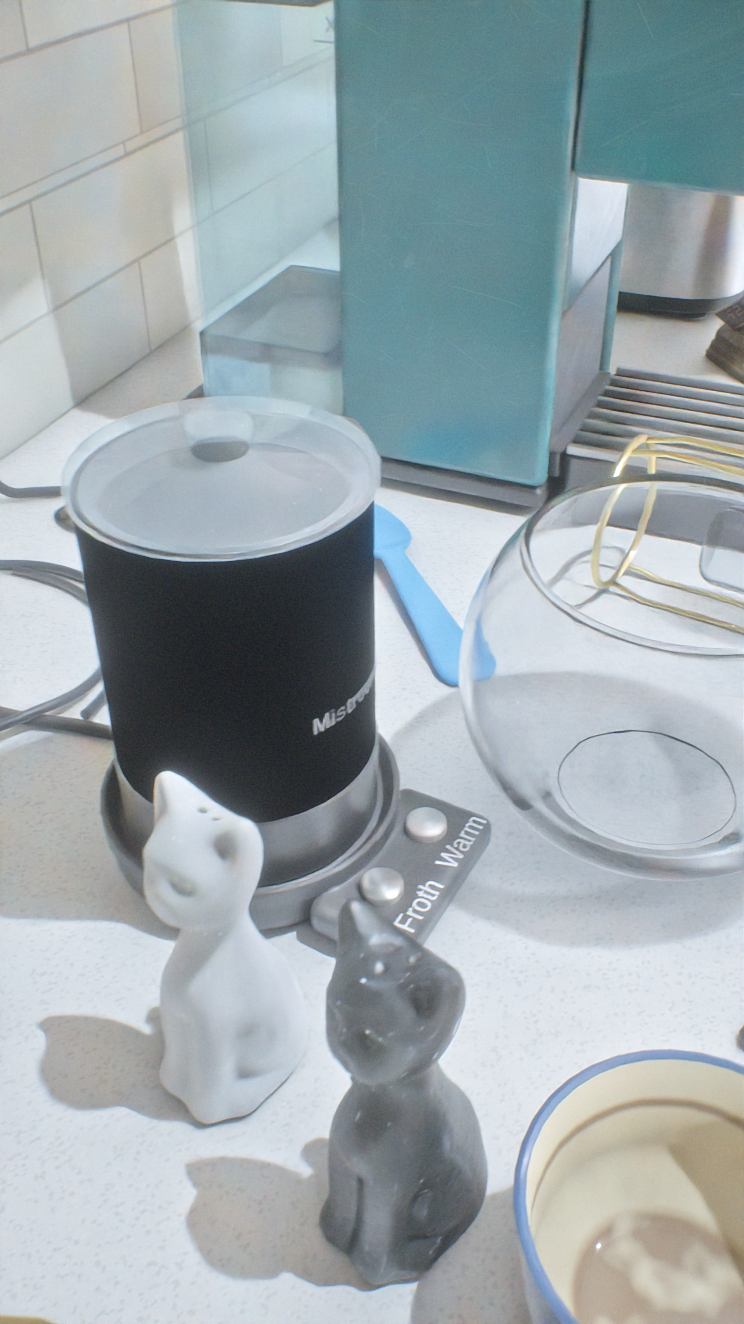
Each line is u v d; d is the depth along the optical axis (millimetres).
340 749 401
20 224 676
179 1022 356
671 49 499
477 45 527
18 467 703
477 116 545
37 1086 380
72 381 755
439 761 500
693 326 867
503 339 601
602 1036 394
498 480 652
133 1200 350
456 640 555
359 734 409
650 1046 391
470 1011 402
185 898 319
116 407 765
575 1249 326
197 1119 371
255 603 348
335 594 363
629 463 630
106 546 347
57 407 747
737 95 499
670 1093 325
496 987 409
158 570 342
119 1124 369
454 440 645
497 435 633
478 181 561
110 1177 356
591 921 432
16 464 705
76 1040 393
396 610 586
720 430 651
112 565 350
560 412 652
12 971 415
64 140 694
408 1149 303
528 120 537
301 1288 330
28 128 664
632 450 554
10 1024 398
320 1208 348
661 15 493
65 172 702
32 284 698
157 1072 384
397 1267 327
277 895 410
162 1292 330
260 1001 353
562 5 505
